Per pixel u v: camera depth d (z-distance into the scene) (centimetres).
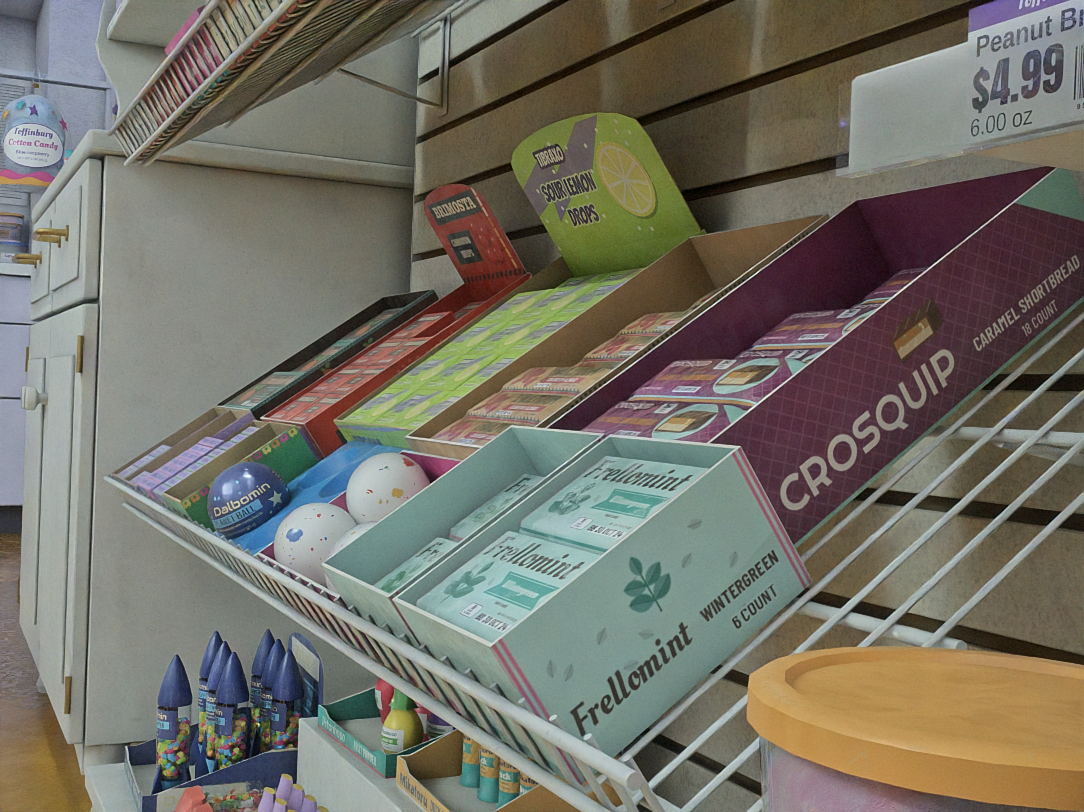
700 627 49.9
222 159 153.9
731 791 96.7
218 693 134.7
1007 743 26.0
